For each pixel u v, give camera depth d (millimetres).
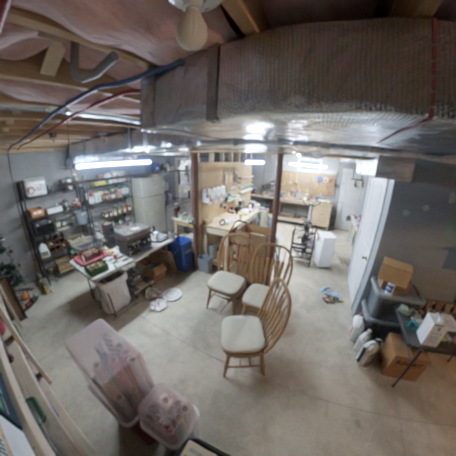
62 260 3033
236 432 1142
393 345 1509
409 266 1674
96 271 1974
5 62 372
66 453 499
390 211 1866
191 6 249
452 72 221
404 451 802
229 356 1517
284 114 426
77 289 2656
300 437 1080
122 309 2411
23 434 289
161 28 335
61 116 1116
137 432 845
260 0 367
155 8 285
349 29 291
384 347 1675
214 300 2780
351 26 286
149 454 917
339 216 5927
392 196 1819
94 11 253
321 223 5809
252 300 2160
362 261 2587
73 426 889
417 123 315
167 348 1915
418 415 1027
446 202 1547
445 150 498
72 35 322
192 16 247
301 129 600
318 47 333
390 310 1764
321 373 1636
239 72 434
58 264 3052
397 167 1223
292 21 417
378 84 303
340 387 1462
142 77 585
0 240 1910
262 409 1329
